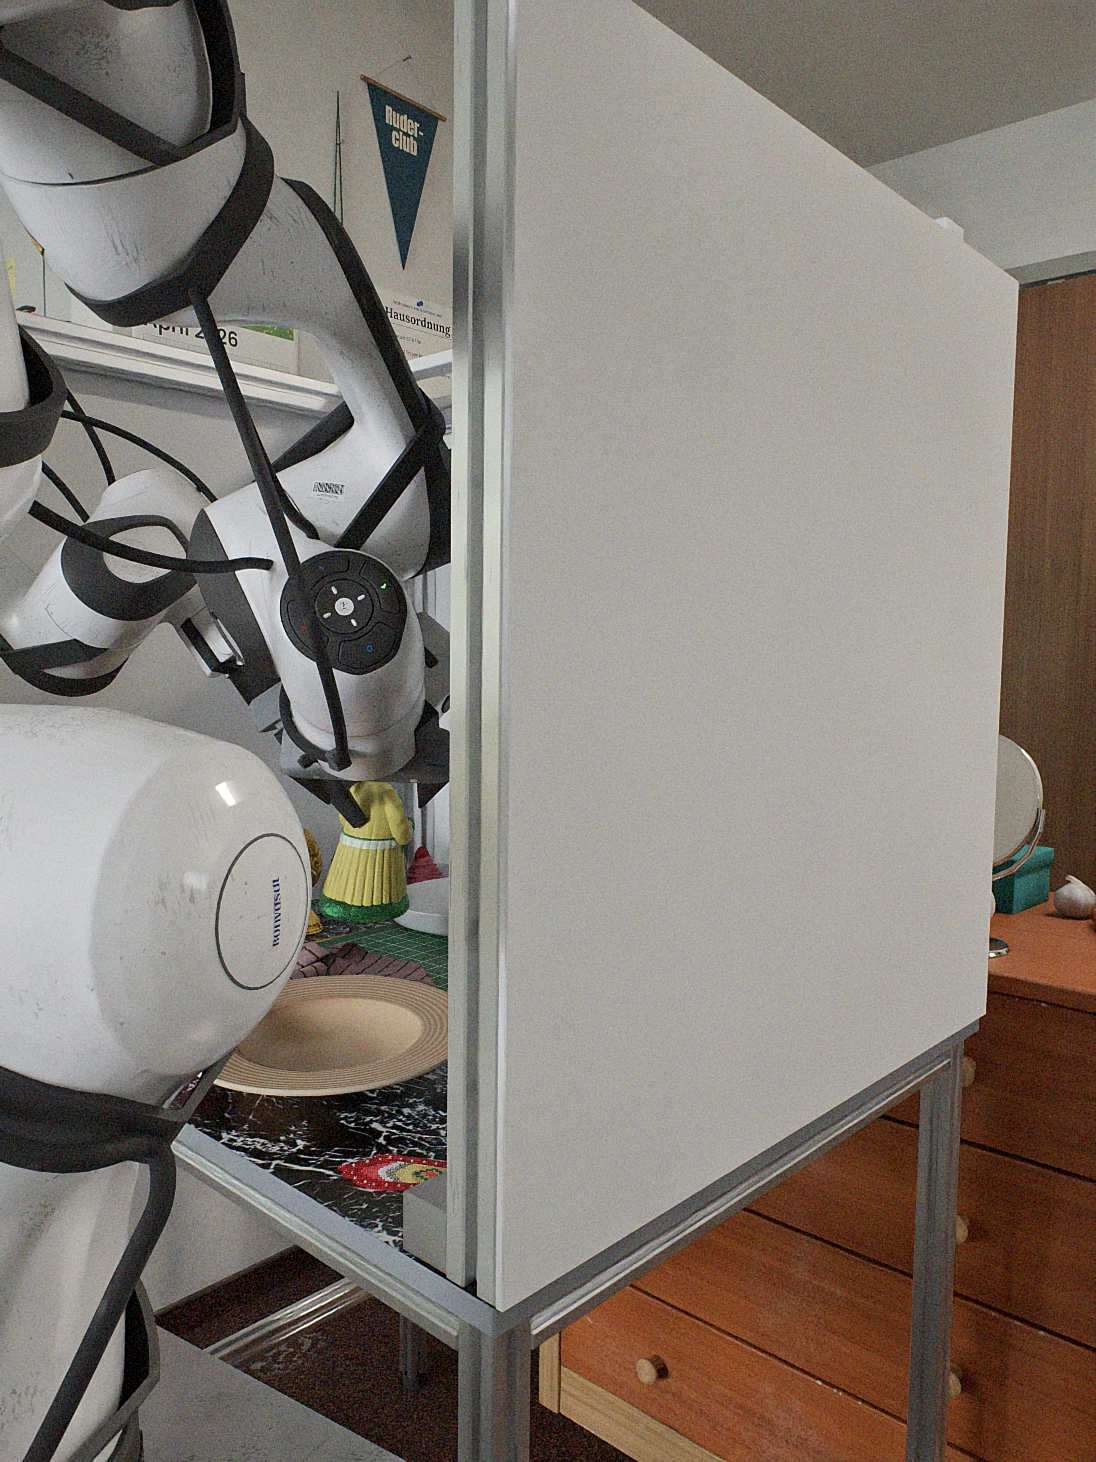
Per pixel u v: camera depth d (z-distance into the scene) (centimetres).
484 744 55.9
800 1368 133.4
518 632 54.7
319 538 62.5
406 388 62.2
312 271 53.7
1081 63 239.4
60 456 121.4
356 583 59.6
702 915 68.5
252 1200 75.7
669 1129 67.3
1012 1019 113.6
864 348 79.5
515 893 55.7
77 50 40.9
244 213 48.8
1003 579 102.3
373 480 65.9
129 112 43.3
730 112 65.4
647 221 60.2
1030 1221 113.4
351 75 188.0
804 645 75.8
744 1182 77.4
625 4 57.8
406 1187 69.8
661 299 61.6
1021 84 248.5
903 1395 123.8
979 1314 117.5
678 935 66.7
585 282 56.8
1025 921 135.4
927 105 258.5
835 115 263.9
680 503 64.1
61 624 85.8
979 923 103.2
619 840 61.8
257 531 63.1
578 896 59.4
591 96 56.3
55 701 122.7
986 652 100.4
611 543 59.7
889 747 86.6
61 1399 29.6
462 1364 60.9
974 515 96.3
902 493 85.6
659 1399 147.4
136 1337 38.7
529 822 56.2
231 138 47.7
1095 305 252.7
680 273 62.7
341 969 114.9
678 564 64.3
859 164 290.0
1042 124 262.1
